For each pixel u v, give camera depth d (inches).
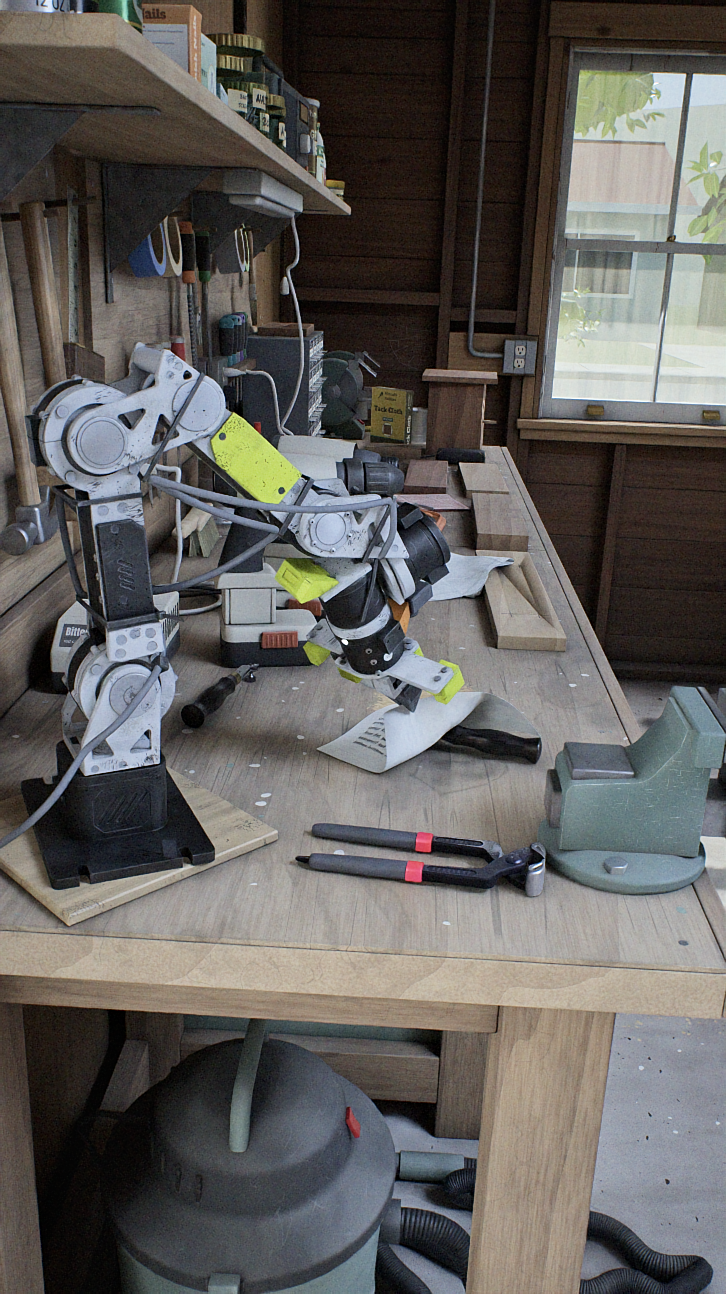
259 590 51.39
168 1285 47.16
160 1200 48.26
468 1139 71.70
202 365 87.03
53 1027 59.13
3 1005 37.34
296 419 104.40
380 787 40.77
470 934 32.00
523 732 46.09
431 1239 52.26
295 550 56.49
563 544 152.05
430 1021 35.73
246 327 99.06
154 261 62.66
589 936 32.12
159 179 58.77
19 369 41.52
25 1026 54.48
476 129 135.64
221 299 95.94
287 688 49.86
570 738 45.68
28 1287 41.65
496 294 141.81
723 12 126.30
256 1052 50.05
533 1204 36.71
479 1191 39.02
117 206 59.32
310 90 135.16
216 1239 46.67
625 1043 81.26
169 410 31.65
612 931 32.41
